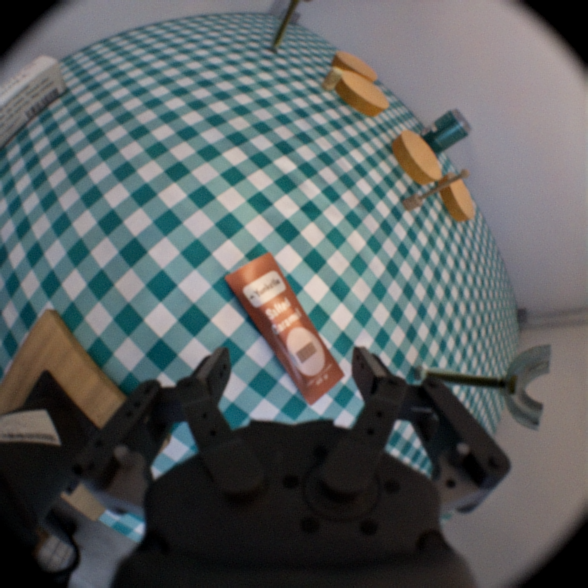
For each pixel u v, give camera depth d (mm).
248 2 221
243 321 175
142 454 57
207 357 121
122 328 137
